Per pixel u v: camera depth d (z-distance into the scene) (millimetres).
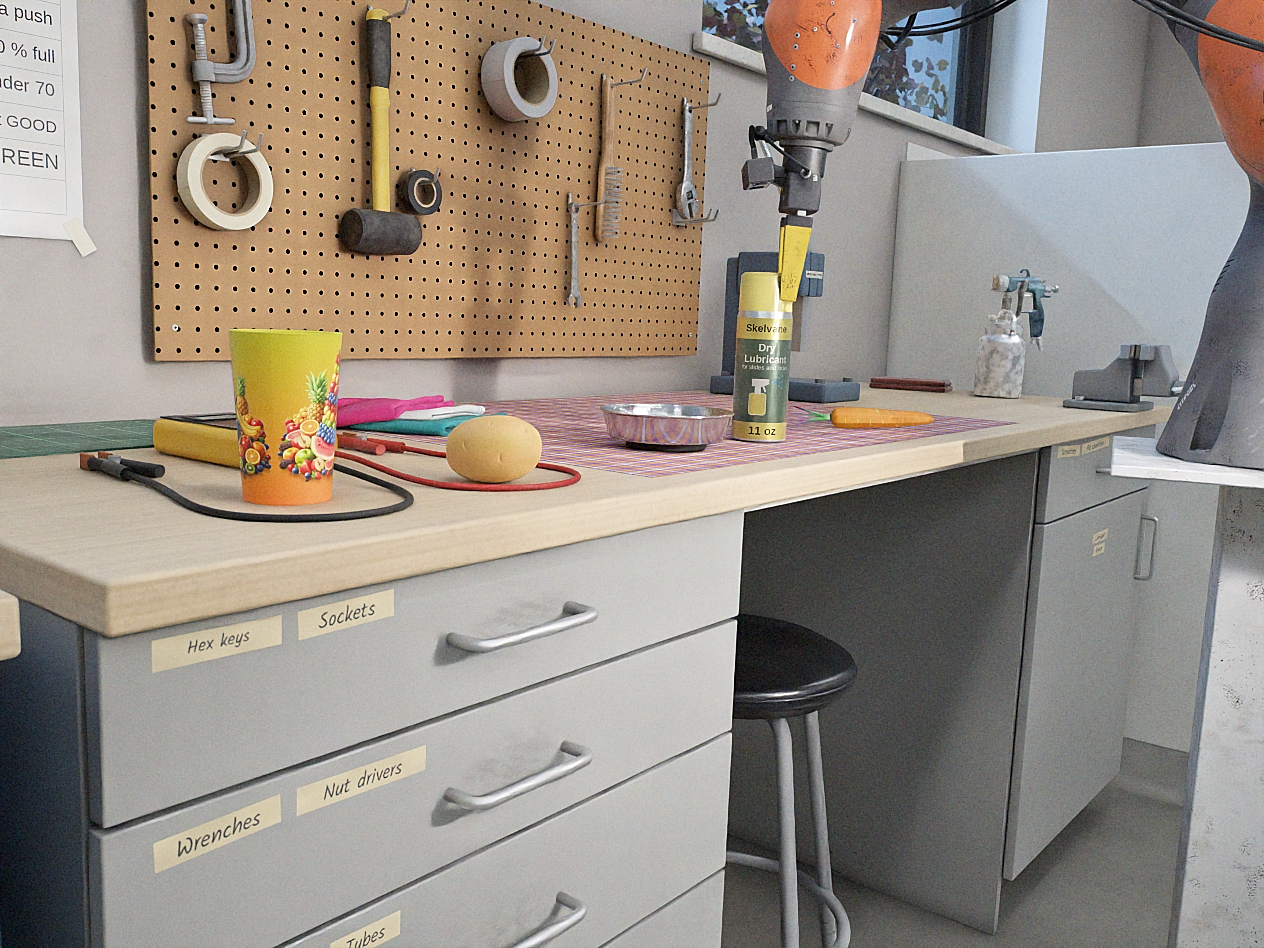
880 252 2767
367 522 763
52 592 623
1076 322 2557
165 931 661
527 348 1803
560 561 899
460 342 1689
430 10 1572
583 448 1209
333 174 1480
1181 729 2490
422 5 1560
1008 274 2645
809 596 2108
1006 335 2310
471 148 1661
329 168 1474
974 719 1922
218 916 689
